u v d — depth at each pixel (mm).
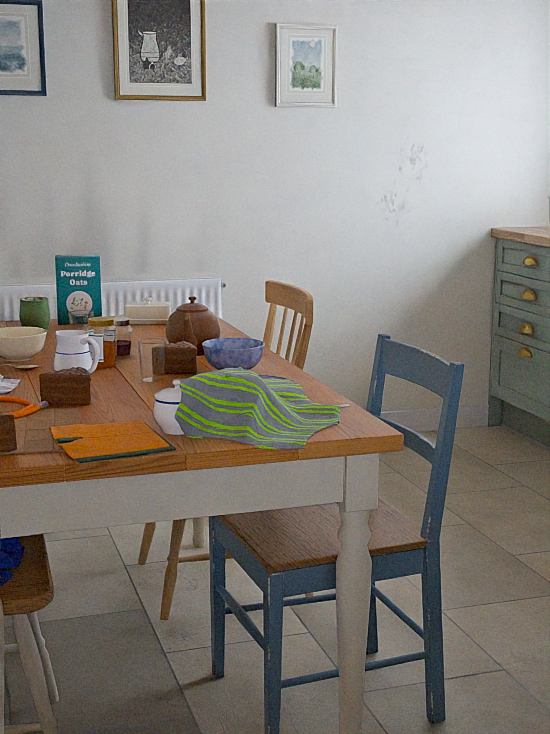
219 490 2003
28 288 4144
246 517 2480
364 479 2084
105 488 1936
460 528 3670
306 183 4464
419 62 4502
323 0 4326
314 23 4334
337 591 2155
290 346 3145
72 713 2499
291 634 2891
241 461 1949
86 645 2828
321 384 2438
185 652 2790
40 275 4216
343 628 2160
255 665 2723
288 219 4473
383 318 4699
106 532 3623
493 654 2786
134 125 4204
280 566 2216
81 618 2984
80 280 3167
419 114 4550
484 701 2557
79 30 4070
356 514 2099
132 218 4278
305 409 2157
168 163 4275
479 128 4646
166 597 2953
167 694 2582
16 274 4188
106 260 4282
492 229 4746
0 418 1879
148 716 2486
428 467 4338
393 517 2487
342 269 4593
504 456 4490
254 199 4412
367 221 4581
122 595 3131
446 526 3688
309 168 4455
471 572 3303
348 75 4422
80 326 3159
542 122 4731
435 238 4693
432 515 2339
